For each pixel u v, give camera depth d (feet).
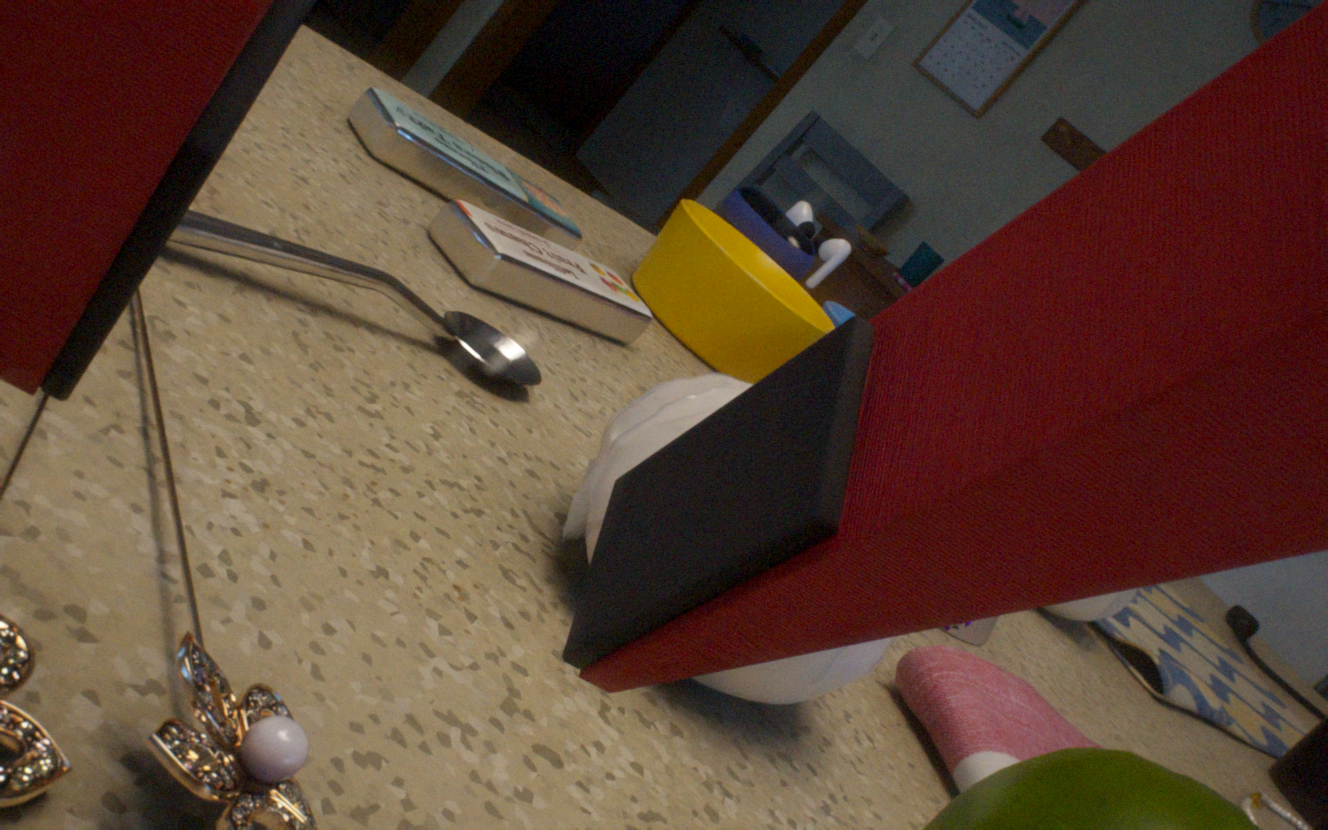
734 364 1.917
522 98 23.437
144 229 0.272
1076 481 0.261
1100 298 0.266
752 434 0.347
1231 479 0.250
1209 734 2.372
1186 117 0.273
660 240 1.960
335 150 1.492
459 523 0.978
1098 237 0.277
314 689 0.707
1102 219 0.279
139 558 0.692
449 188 1.629
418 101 1.971
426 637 0.824
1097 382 0.253
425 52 16.147
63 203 0.265
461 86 16.212
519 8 15.925
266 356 0.974
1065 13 11.796
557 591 1.002
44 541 0.652
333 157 1.466
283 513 0.822
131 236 0.275
